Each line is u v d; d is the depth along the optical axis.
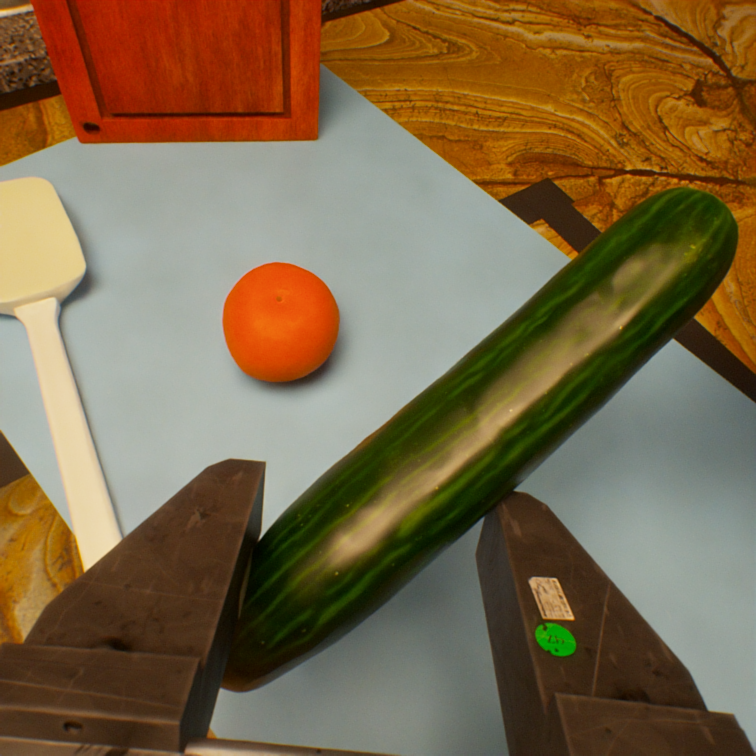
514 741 0.139
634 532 0.319
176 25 0.366
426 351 0.363
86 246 0.376
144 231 0.387
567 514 0.320
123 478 0.306
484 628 0.287
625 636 0.143
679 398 0.365
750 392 0.375
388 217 0.415
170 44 0.374
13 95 0.521
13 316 0.346
